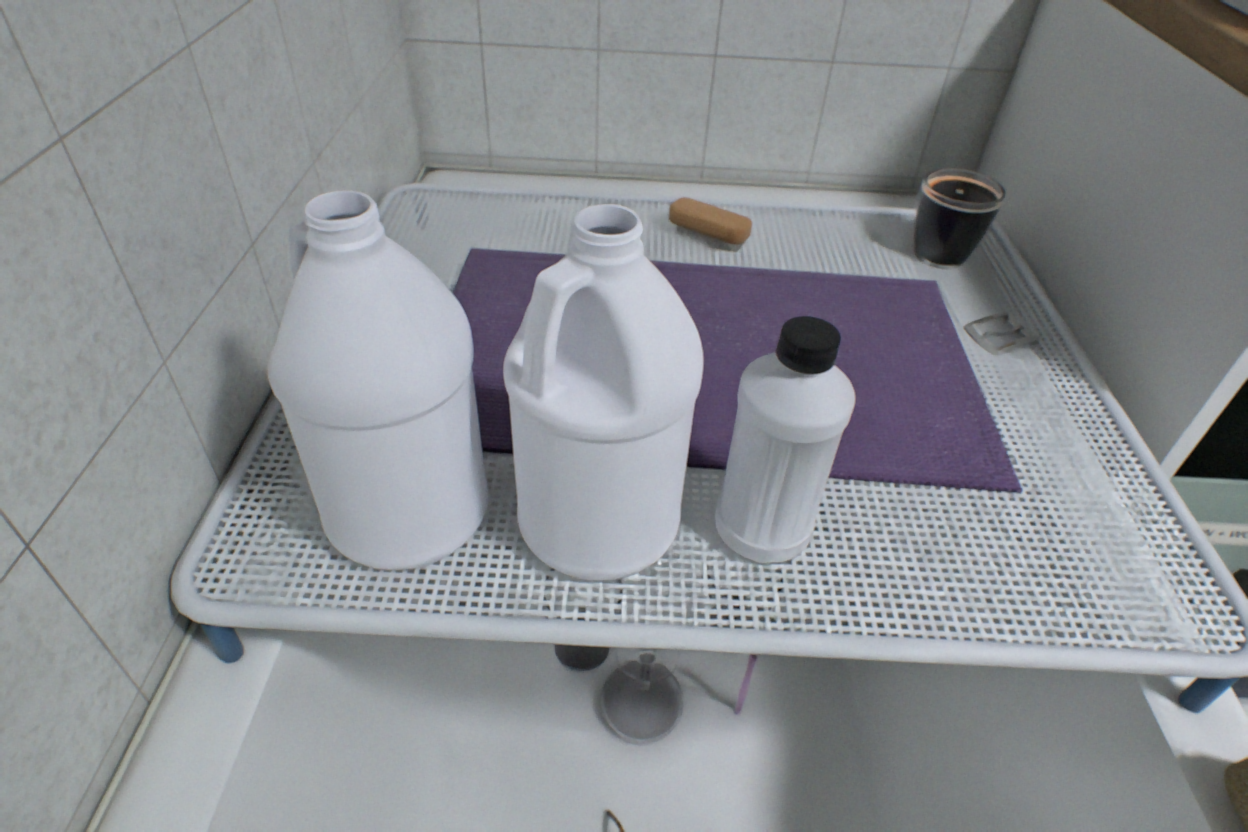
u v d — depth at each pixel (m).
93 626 0.451
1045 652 0.502
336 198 0.417
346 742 0.669
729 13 0.957
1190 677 0.557
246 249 0.608
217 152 0.559
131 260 0.469
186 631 0.551
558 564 0.520
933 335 0.754
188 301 0.532
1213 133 0.642
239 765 0.498
